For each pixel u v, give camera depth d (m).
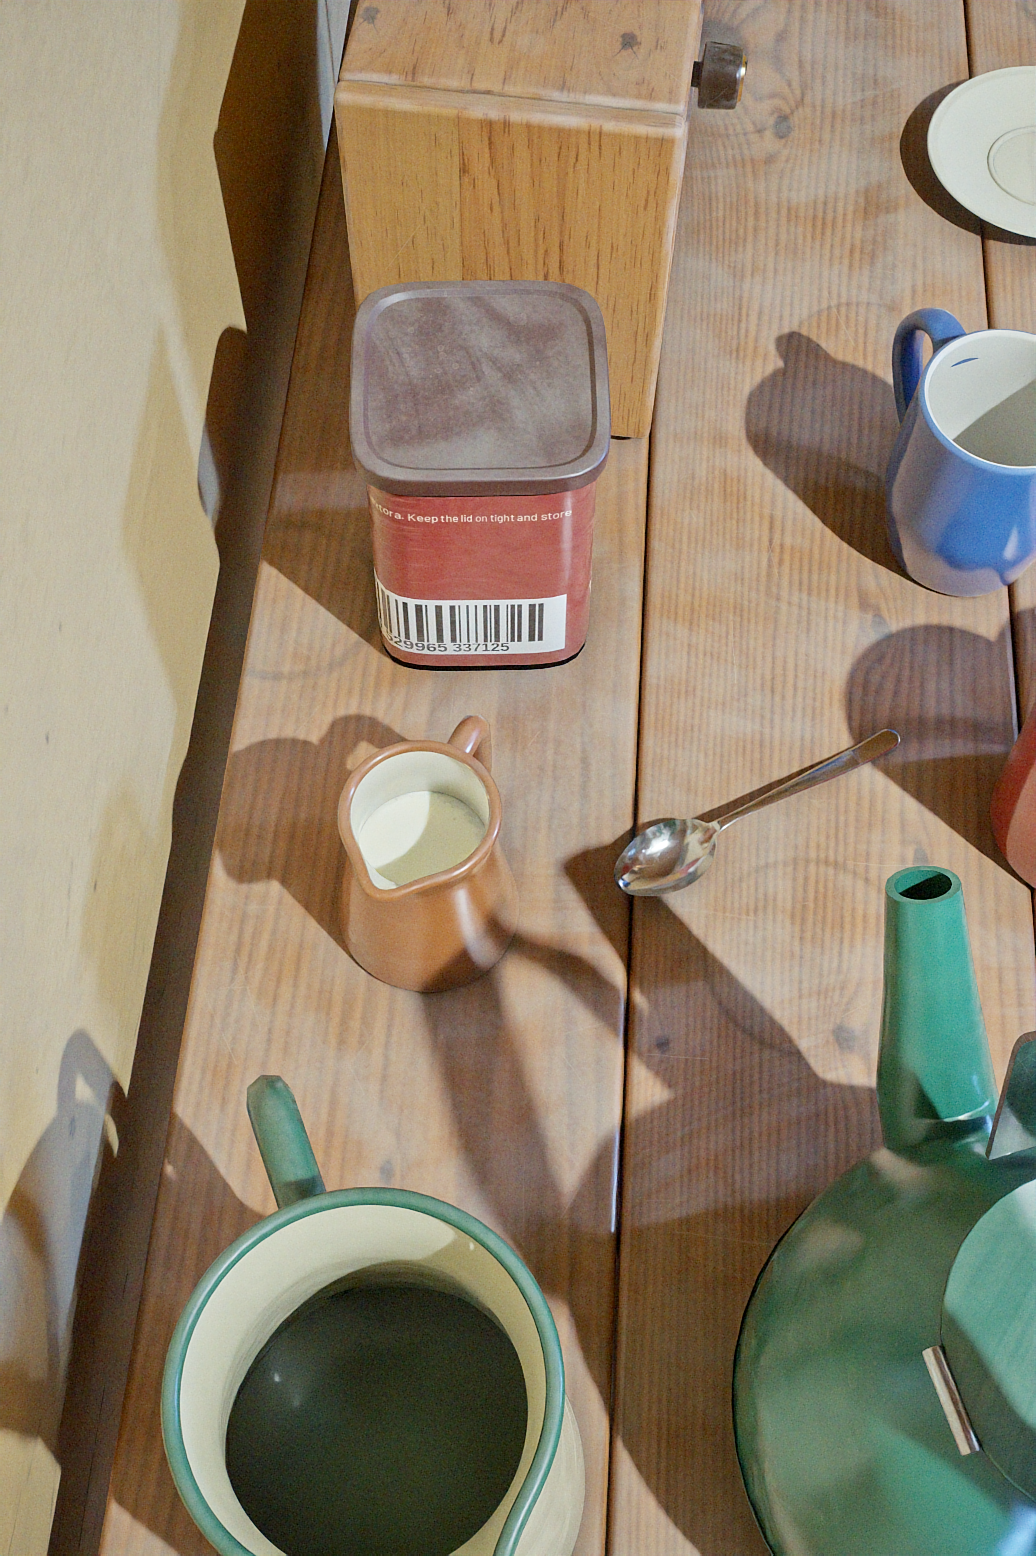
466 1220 0.450
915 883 0.552
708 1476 0.602
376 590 0.723
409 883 0.609
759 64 0.925
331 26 1.047
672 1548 0.592
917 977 0.543
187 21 0.688
